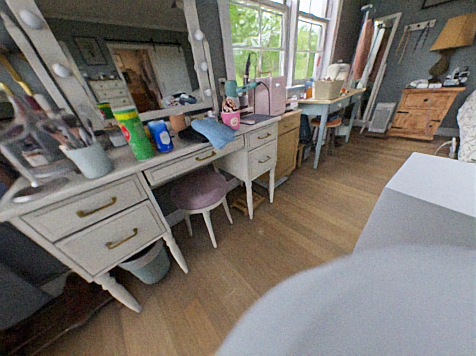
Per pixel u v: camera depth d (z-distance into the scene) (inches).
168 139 24.07
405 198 24.91
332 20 77.20
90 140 20.87
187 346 27.24
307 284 5.47
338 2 73.30
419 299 5.22
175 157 24.81
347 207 51.45
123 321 30.97
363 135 104.78
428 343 4.71
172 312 31.52
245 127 33.76
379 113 102.88
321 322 4.71
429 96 81.21
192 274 37.50
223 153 32.28
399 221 26.79
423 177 27.70
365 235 32.63
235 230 47.42
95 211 19.40
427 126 86.22
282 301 5.17
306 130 87.14
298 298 5.15
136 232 24.22
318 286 5.40
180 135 29.32
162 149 24.06
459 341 4.71
